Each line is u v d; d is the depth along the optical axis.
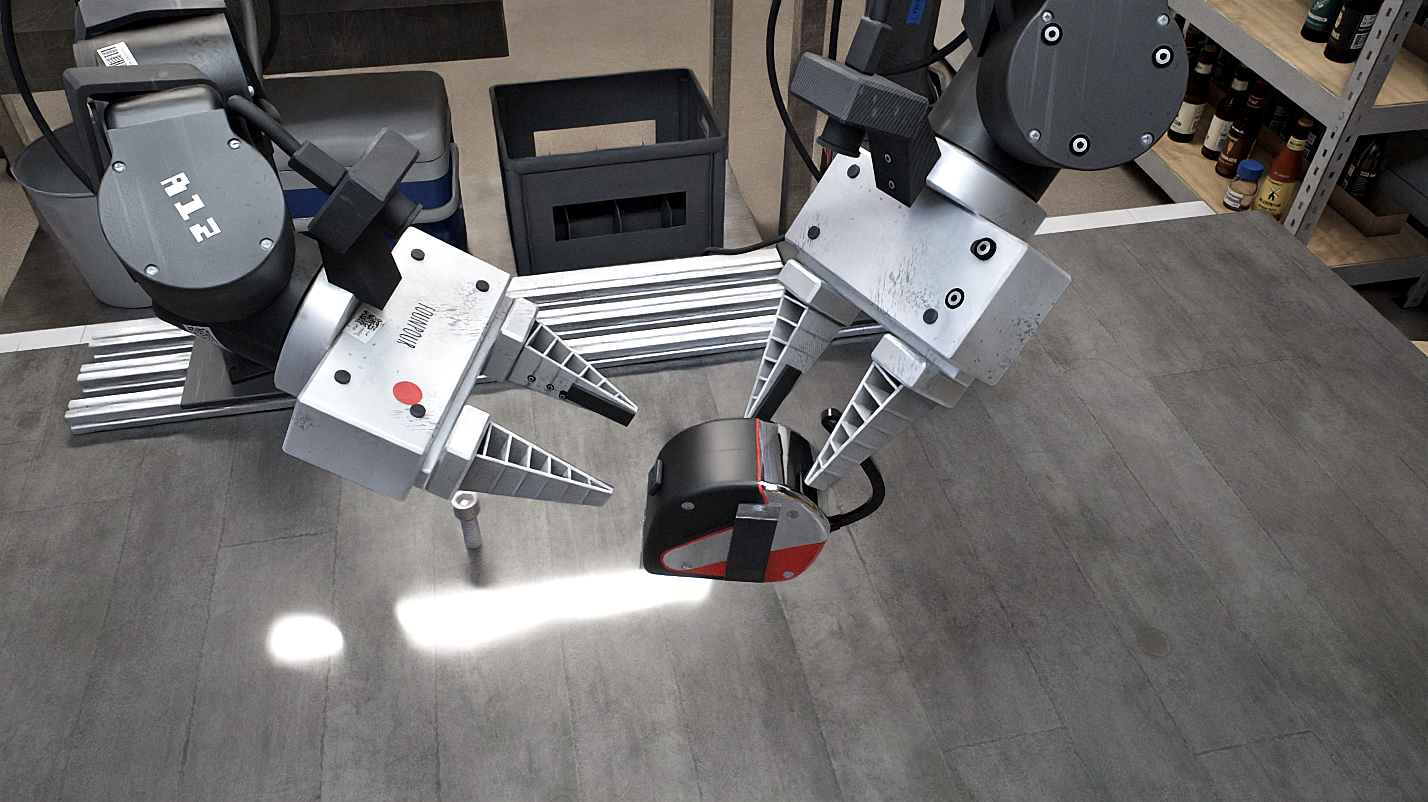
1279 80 2.068
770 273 0.970
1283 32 2.138
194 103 0.362
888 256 0.425
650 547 0.470
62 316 1.928
